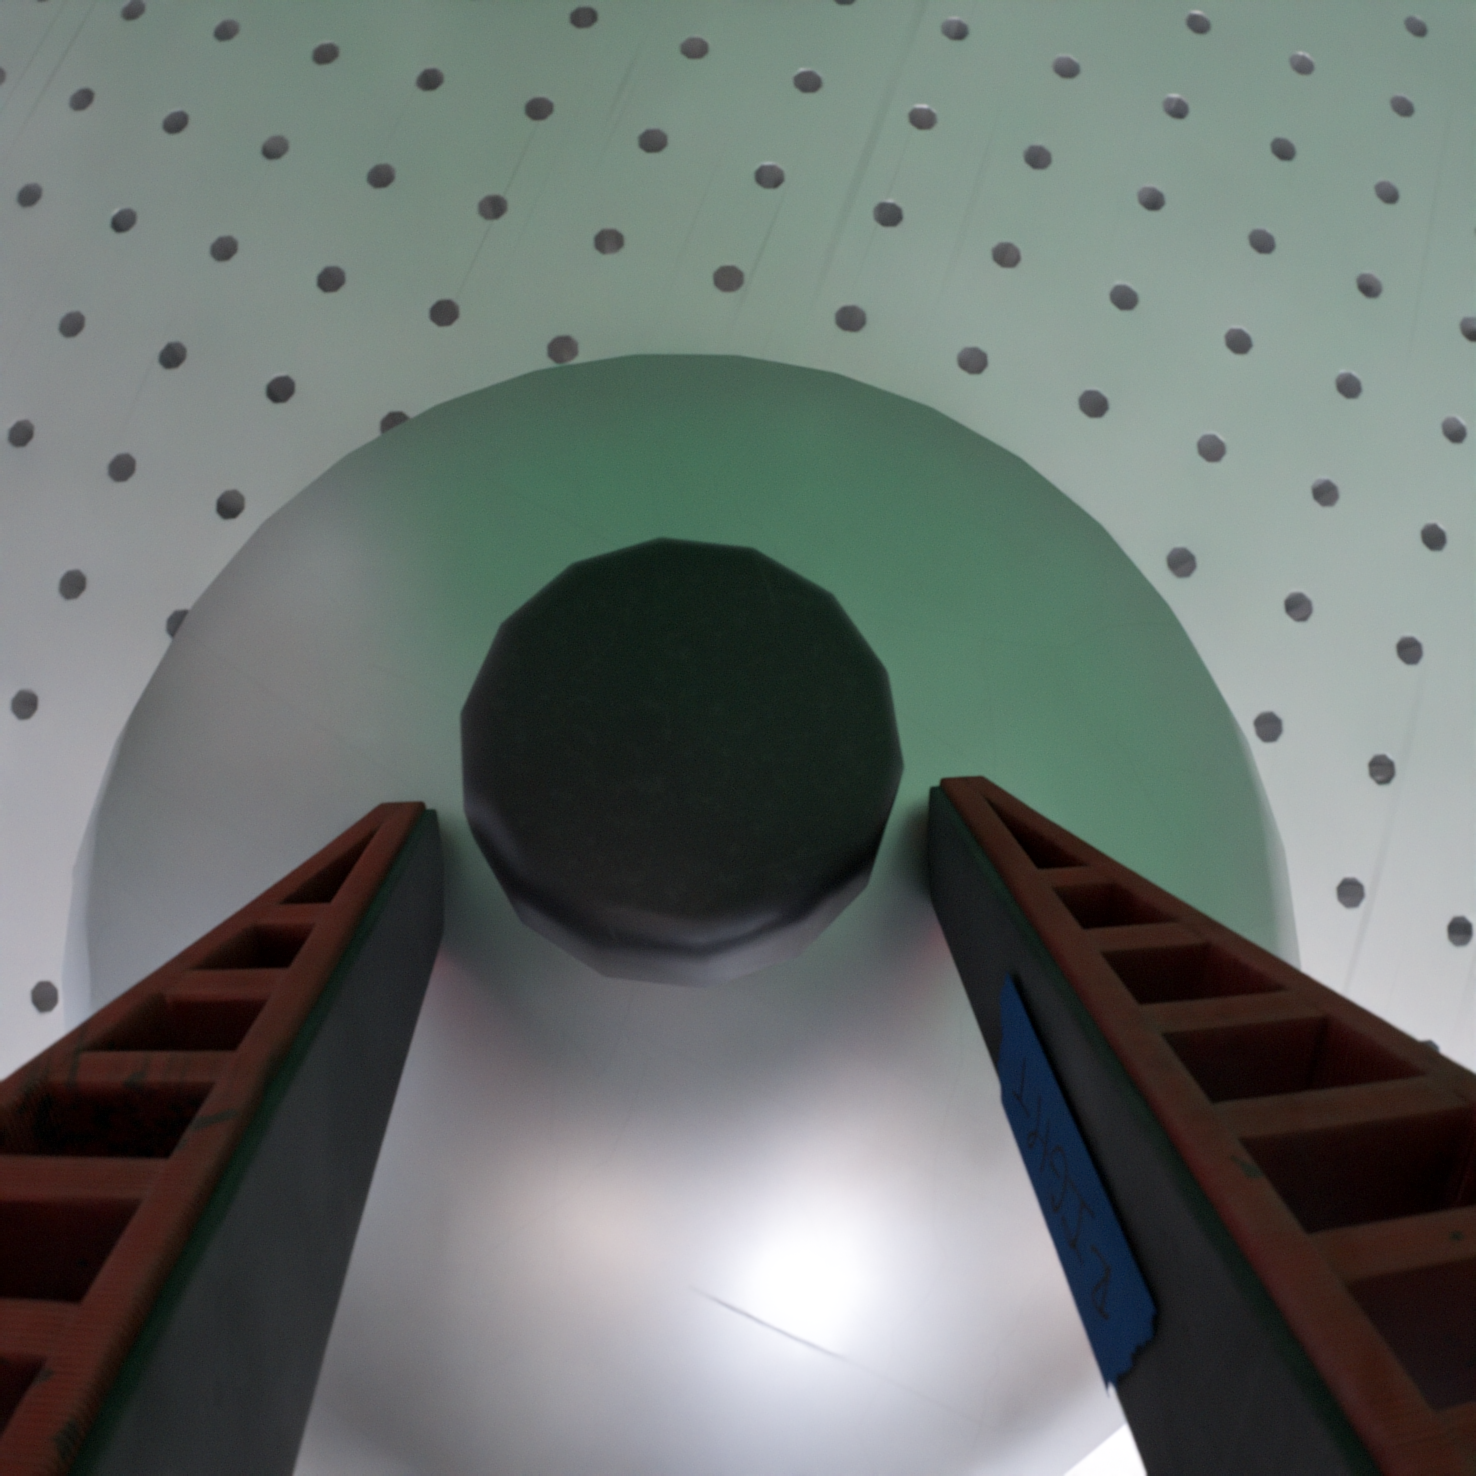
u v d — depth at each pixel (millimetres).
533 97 233
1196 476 226
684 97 234
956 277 230
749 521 121
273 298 225
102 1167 51
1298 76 240
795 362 226
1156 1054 59
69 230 226
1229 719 126
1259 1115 54
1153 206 240
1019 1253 102
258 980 69
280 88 232
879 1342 99
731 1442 97
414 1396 97
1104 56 239
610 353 225
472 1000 100
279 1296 55
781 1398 98
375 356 224
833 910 80
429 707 110
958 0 240
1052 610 123
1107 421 227
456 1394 97
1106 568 129
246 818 110
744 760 76
